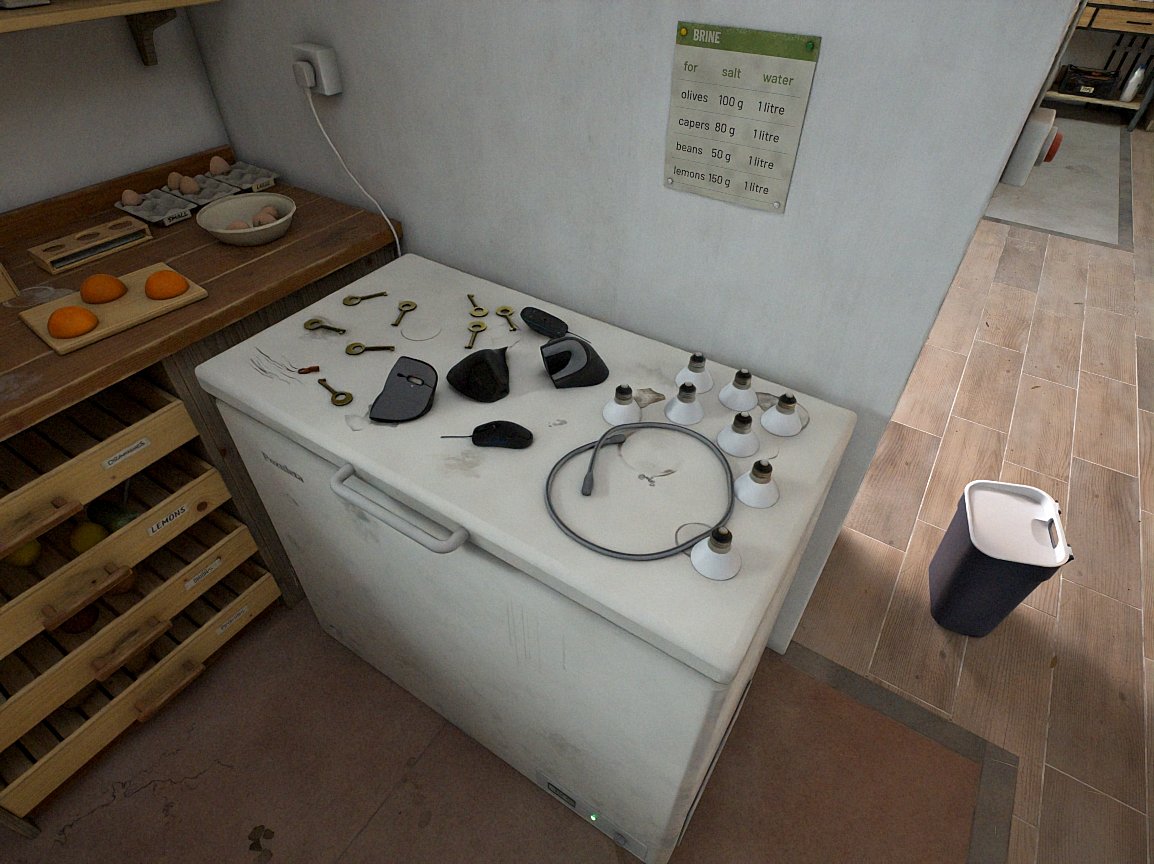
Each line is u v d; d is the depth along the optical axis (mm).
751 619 750
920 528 1966
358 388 1056
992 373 2572
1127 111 5341
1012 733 1507
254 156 1674
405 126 1330
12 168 1345
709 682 768
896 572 1843
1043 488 2102
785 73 890
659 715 874
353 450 948
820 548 1359
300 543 1327
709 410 1030
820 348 1098
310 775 1412
